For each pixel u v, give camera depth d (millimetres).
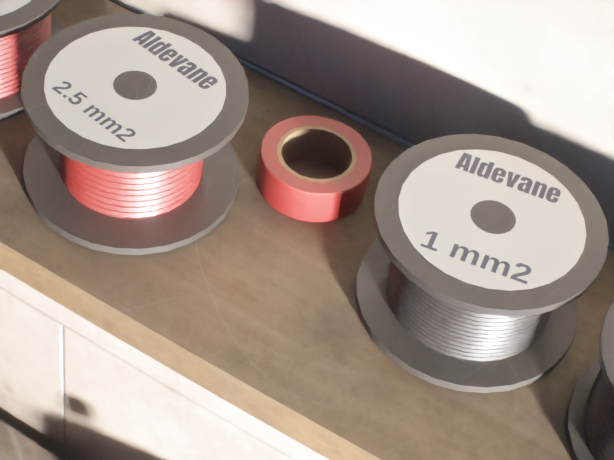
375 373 614
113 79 637
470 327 603
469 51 658
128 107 626
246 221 664
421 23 663
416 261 585
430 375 611
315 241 661
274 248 655
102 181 636
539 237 602
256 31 722
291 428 602
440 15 655
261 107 717
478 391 612
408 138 712
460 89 675
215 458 988
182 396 963
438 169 622
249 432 946
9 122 690
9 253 637
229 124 626
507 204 613
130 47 653
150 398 986
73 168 644
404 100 698
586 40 620
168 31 664
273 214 669
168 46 656
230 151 688
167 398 974
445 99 684
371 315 630
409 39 673
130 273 635
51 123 614
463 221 603
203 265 643
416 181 616
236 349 614
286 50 719
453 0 645
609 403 572
